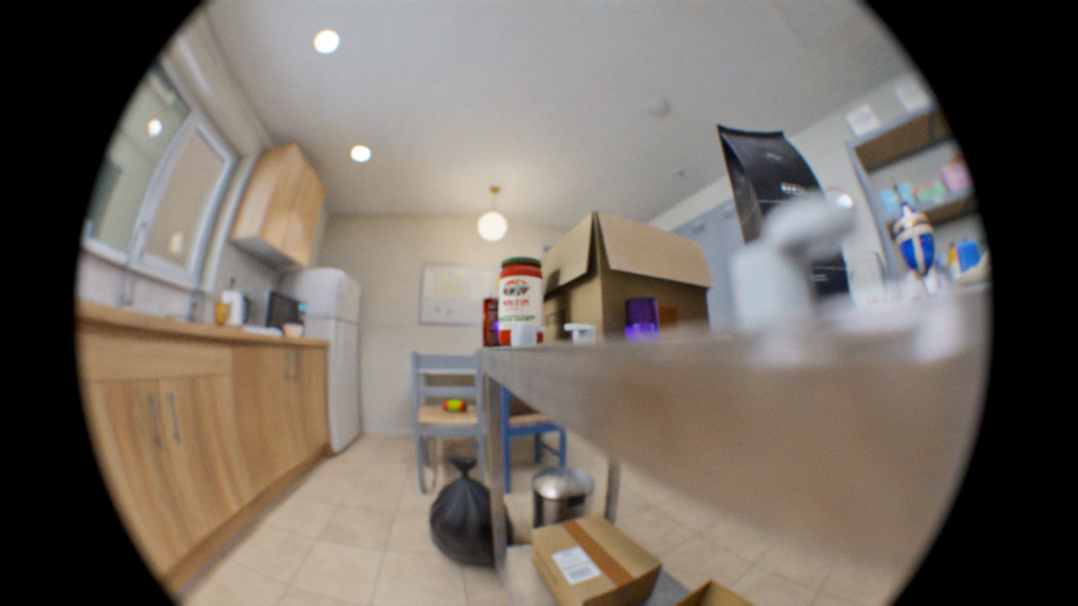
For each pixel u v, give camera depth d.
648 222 2.704
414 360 1.315
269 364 0.846
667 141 1.422
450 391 1.361
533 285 0.416
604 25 0.652
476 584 0.594
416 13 0.525
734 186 0.289
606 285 0.352
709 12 0.405
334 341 1.582
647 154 1.601
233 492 0.388
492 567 0.699
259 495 0.575
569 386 0.117
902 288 0.384
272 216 0.981
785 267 0.052
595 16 0.607
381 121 1.186
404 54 0.748
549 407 0.141
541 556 0.511
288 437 0.918
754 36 0.411
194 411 0.315
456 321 2.488
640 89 1.026
